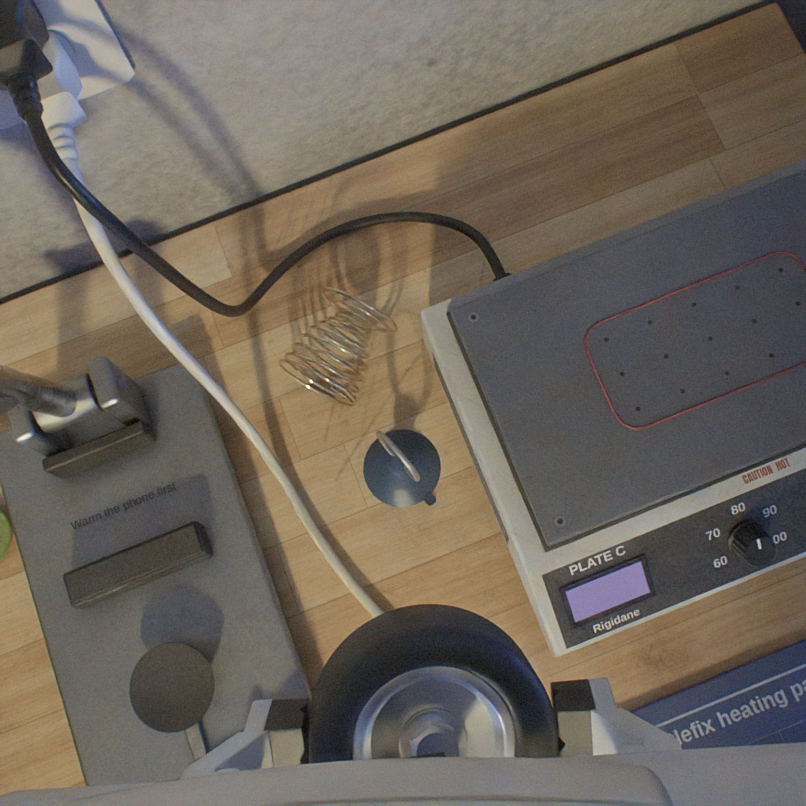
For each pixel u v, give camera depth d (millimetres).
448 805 96
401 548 606
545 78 668
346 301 645
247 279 652
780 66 664
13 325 655
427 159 664
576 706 256
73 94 469
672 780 210
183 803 101
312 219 659
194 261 658
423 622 252
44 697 598
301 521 613
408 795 98
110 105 527
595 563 544
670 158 654
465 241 649
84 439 615
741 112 658
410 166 664
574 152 659
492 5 572
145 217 640
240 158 619
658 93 665
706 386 547
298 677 574
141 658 565
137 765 569
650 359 552
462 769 102
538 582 543
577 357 555
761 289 558
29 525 605
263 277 652
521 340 559
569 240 645
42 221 602
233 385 636
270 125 599
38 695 599
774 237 564
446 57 602
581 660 584
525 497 547
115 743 572
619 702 577
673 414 544
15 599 613
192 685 563
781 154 649
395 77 601
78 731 575
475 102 662
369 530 609
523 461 544
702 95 663
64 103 452
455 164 662
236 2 492
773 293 557
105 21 464
